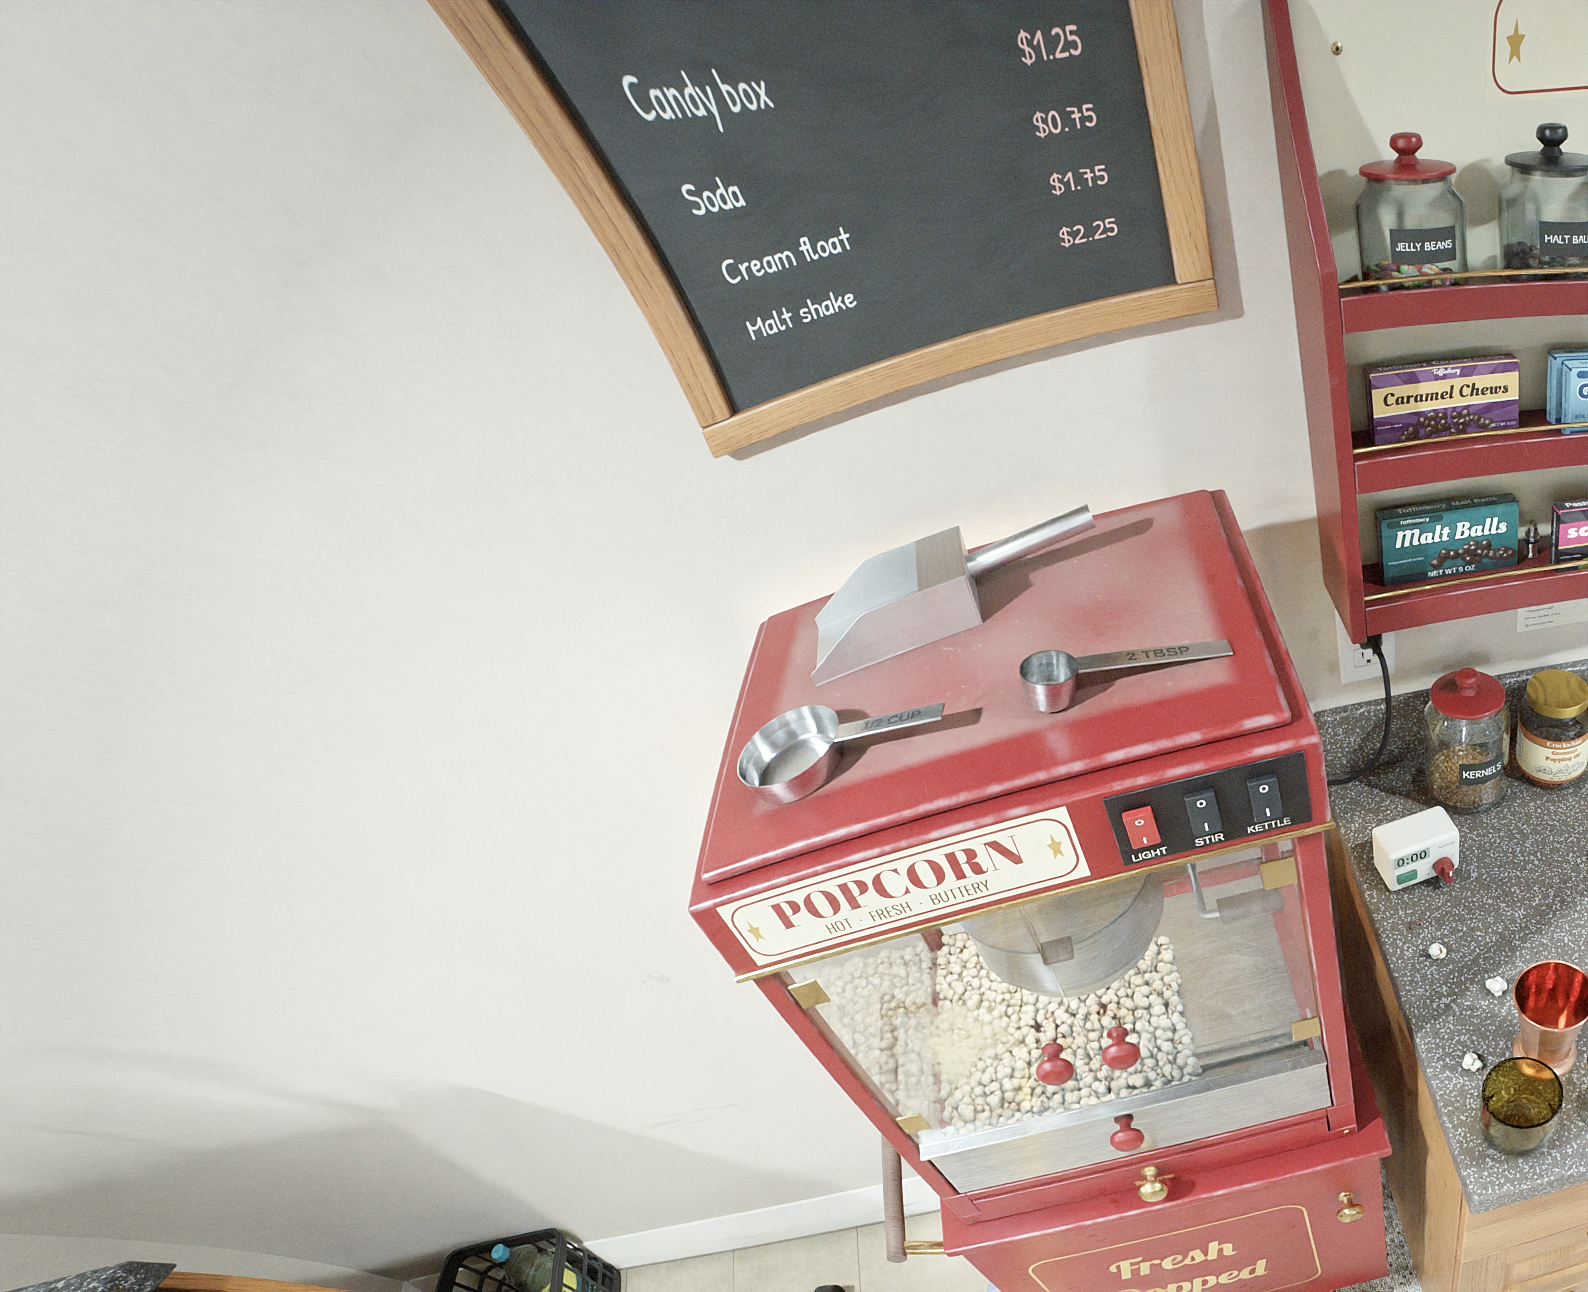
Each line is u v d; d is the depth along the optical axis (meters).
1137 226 0.739
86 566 0.748
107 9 0.568
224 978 1.091
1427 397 0.898
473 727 0.919
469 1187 1.597
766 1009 1.441
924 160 0.646
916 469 0.887
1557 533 1.024
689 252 0.649
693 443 0.780
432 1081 1.342
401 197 0.612
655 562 0.860
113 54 0.577
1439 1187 1.222
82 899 0.976
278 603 0.780
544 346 0.679
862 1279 1.925
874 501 0.900
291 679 0.830
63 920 0.993
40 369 0.665
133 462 0.701
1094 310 0.787
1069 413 0.888
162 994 1.093
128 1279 1.040
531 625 0.857
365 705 0.864
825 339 0.739
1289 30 0.613
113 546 0.739
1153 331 0.840
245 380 0.670
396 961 1.136
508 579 0.812
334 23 0.567
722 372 0.729
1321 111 0.687
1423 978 1.146
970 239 0.708
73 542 0.736
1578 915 1.178
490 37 0.557
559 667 0.905
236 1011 1.137
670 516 0.828
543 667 0.898
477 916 1.122
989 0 0.584
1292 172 0.686
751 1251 1.970
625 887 1.176
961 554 0.771
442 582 0.795
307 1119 1.337
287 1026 1.177
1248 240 0.783
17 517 0.723
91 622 0.777
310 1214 1.542
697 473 0.805
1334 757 1.315
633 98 0.585
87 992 1.073
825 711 0.710
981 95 0.622
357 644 0.818
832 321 0.728
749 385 0.747
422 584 0.791
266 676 0.824
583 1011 1.325
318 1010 1.167
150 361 0.662
